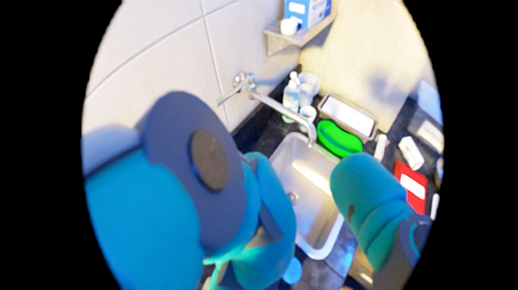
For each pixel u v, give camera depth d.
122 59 0.264
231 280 0.053
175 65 0.357
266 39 0.571
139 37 0.273
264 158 0.051
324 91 0.846
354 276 0.971
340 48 0.672
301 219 0.709
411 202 0.543
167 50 0.328
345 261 0.467
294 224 0.052
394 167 0.640
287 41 0.500
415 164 0.603
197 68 0.406
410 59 0.501
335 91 0.801
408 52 0.494
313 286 0.440
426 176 0.604
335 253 0.481
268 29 0.536
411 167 0.626
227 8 0.399
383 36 0.532
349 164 0.069
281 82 0.770
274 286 0.056
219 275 0.056
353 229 0.062
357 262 0.858
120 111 0.297
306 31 0.517
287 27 0.489
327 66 0.760
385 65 0.580
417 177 0.593
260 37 0.543
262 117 0.731
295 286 0.444
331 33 0.663
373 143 0.689
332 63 0.734
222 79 0.488
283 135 0.738
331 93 0.797
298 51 0.795
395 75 0.570
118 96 0.283
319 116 0.789
